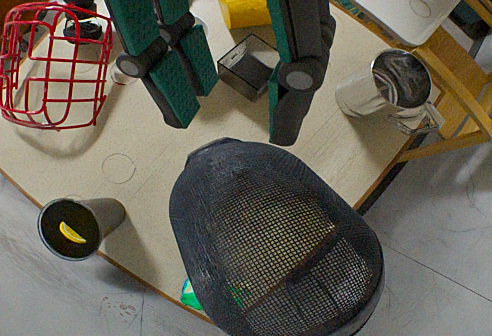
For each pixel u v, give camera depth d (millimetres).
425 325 480
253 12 364
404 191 987
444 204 735
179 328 411
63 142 431
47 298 286
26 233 369
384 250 836
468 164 744
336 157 448
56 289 313
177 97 128
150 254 449
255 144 295
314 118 443
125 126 434
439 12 438
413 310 547
